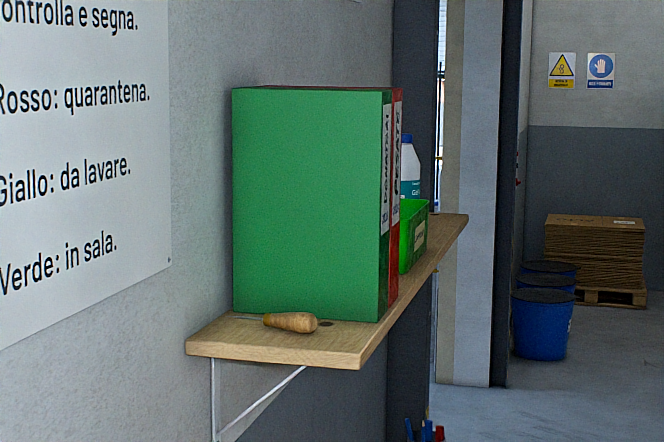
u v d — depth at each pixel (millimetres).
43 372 903
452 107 5482
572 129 8061
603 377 5878
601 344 6555
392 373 2555
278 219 1318
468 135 5484
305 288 1324
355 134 1275
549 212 8207
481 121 5455
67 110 914
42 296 888
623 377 5882
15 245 841
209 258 1294
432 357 6135
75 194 937
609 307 7530
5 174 822
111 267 1016
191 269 1236
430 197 2465
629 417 5228
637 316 7276
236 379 1421
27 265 861
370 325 1296
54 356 921
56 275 910
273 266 1330
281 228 1319
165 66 1121
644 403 5442
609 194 8068
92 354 993
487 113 5440
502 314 5664
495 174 5480
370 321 1308
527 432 5004
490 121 5443
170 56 1142
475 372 5680
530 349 6187
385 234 1326
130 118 1042
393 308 1384
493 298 5612
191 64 1203
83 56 938
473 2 5368
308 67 1705
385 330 1317
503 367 5710
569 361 6181
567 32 7956
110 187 1005
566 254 7589
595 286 7576
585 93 7994
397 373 2552
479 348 5653
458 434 4968
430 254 1764
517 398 5501
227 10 1313
